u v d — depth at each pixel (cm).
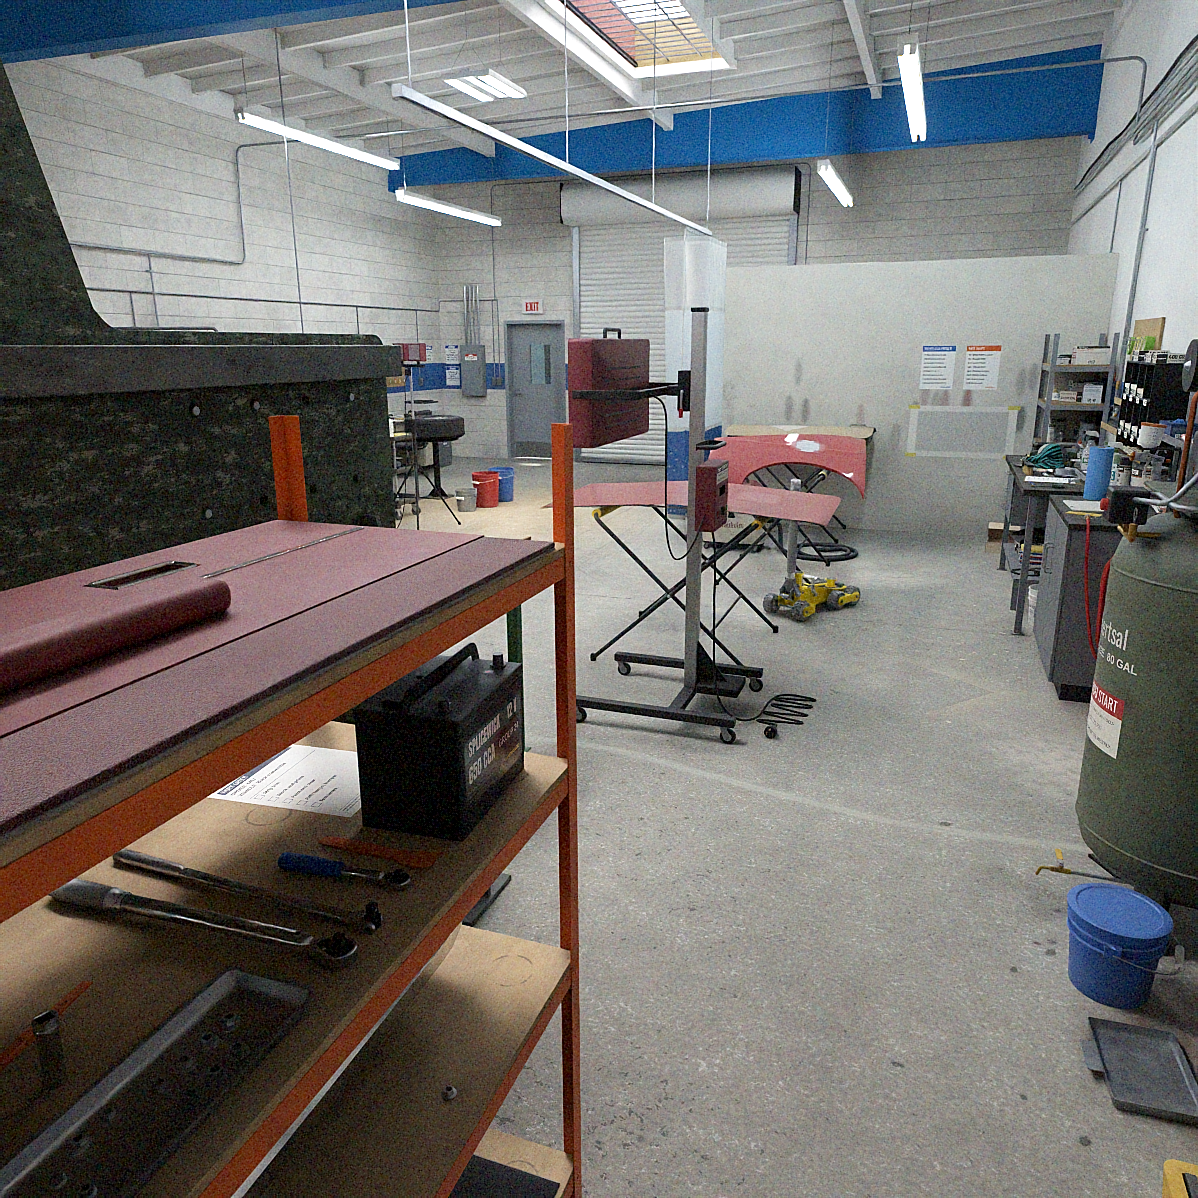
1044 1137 207.6
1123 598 261.7
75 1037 99.3
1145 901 253.7
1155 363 501.6
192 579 107.5
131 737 74.9
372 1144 132.9
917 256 1167.4
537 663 513.3
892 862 315.6
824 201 1189.6
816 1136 207.6
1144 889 268.1
